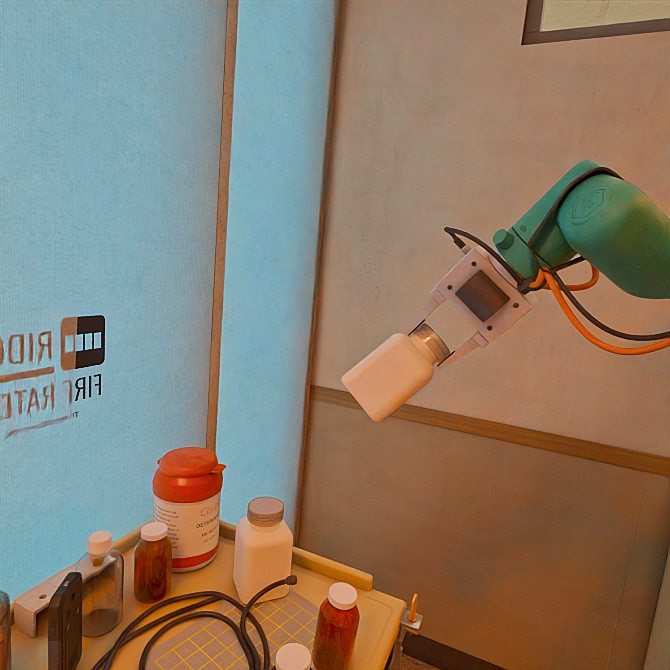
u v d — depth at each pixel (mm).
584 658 1469
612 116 1293
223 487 1333
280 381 1556
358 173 1609
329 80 1571
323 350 1735
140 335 973
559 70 1333
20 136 702
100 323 879
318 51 1478
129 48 853
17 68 685
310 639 660
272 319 1452
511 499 1510
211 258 1143
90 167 815
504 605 1555
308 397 1769
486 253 575
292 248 1504
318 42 1470
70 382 838
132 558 802
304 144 1480
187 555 770
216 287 1173
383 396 617
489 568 1563
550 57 1339
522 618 1536
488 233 1457
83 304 840
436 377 1571
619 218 408
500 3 1377
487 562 1564
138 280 947
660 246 427
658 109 1250
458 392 1546
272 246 1393
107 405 921
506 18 1375
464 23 1422
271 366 1488
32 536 812
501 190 1429
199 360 1156
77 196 800
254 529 721
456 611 1626
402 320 1599
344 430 1731
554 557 1475
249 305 1324
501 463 1511
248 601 710
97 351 881
